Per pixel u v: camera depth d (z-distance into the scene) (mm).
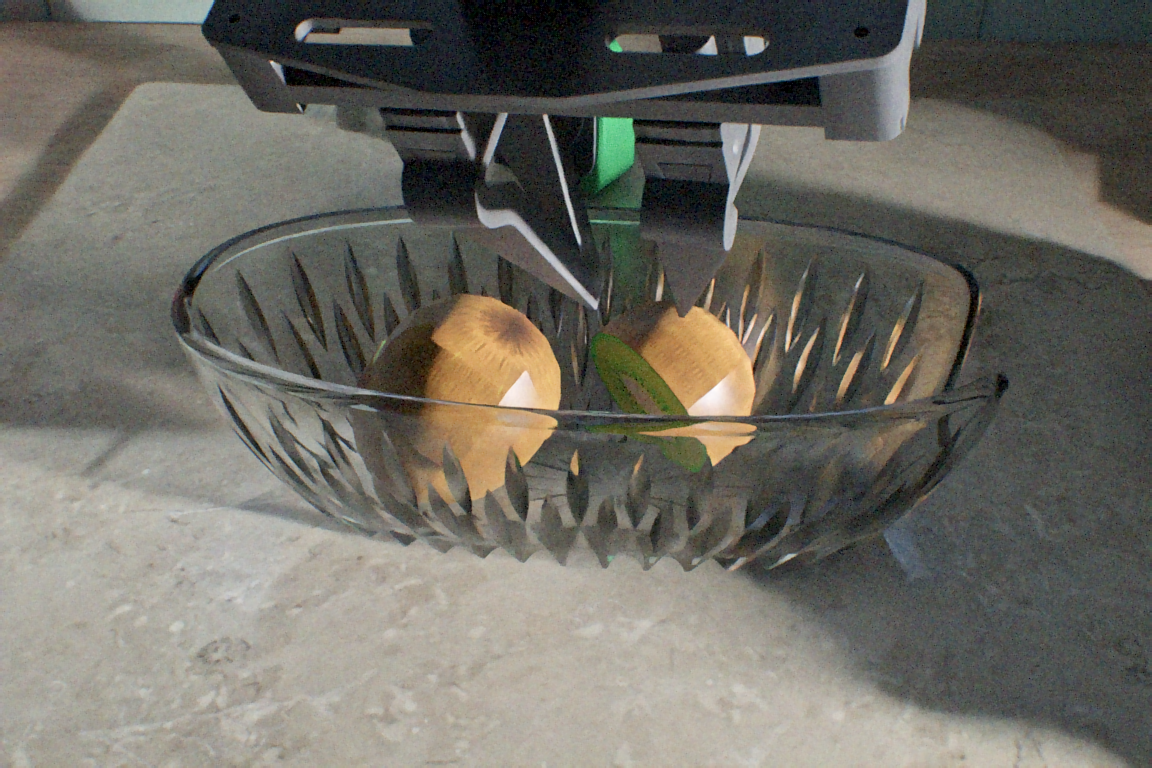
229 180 587
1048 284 522
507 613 372
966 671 356
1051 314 503
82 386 459
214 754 331
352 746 333
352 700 346
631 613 372
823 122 247
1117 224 569
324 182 587
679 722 341
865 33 232
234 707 343
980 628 369
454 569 386
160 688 348
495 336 353
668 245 298
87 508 406
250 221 557
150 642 361
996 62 718
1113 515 409
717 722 341
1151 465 429
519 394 352
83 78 687
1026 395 460
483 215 292
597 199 576
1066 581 385
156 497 411
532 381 355
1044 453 434
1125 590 382
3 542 394
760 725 340
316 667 355
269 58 267
